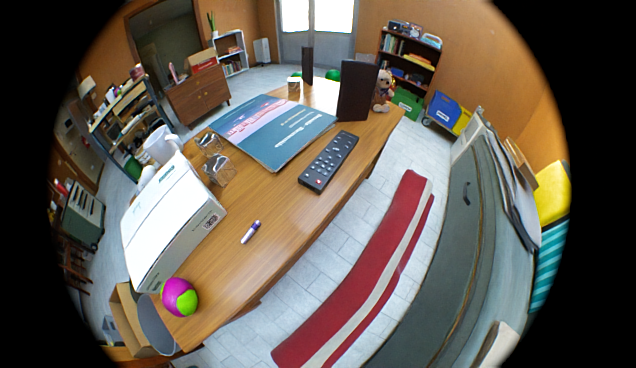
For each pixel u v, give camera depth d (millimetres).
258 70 2087
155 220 163
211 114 1247
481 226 302
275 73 1868
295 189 264
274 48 2009
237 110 398
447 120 882
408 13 564
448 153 936
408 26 652
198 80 847
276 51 2049
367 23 956
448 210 603
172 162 230
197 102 976
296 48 1847
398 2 504
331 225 654
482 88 582
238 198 255
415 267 524
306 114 365
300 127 333
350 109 342
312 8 1084
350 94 304
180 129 1167
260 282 182
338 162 274
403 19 667
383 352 283
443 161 880
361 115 363
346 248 598
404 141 972
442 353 101
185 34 1778
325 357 283
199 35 1097
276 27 1594
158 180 206
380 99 382
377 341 359
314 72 1835
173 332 105
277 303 476
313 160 277
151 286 124
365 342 364
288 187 267
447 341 127
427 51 791
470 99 794
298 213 241
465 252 315
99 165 936
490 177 317
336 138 311
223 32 1342
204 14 822
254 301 378
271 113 373
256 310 453
